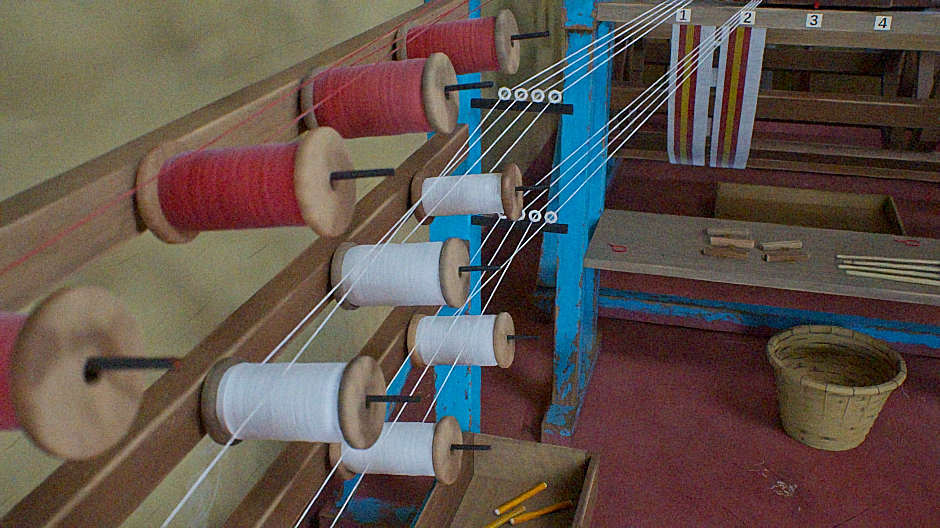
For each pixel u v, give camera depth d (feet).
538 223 4.107
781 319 7.183
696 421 6.236
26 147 2.824
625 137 7.226
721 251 5.639
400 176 3.341
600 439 6.052
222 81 3.871
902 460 5.829
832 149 6.851
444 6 3.479
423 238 6.786
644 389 6.608
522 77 9.414
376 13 5.435
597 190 6.219
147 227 1.807
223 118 2.039
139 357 1.058
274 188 1.657
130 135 3.311
